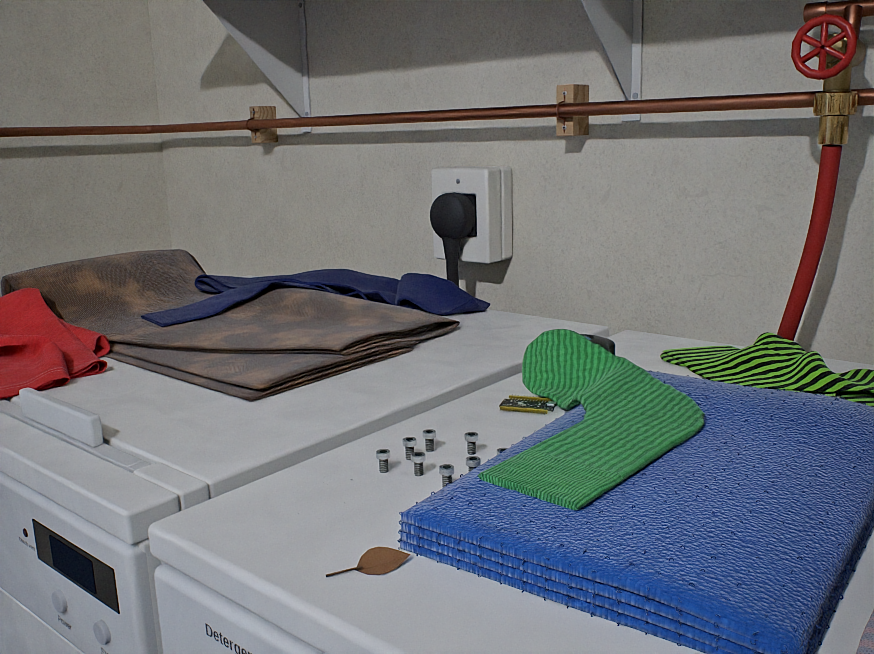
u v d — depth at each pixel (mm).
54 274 998
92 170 1519
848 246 842
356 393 709
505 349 839
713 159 915
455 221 1056
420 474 533
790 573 373
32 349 810
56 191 1473
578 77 1004
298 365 758
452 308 1016
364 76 1234
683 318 974
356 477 535
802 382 678
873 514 453
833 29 813
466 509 439
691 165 933
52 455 586
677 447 515
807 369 691
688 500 439
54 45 1439
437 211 1072
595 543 398
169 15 1523
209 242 1575
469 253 1092
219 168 1511
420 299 1012
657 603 355
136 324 930
